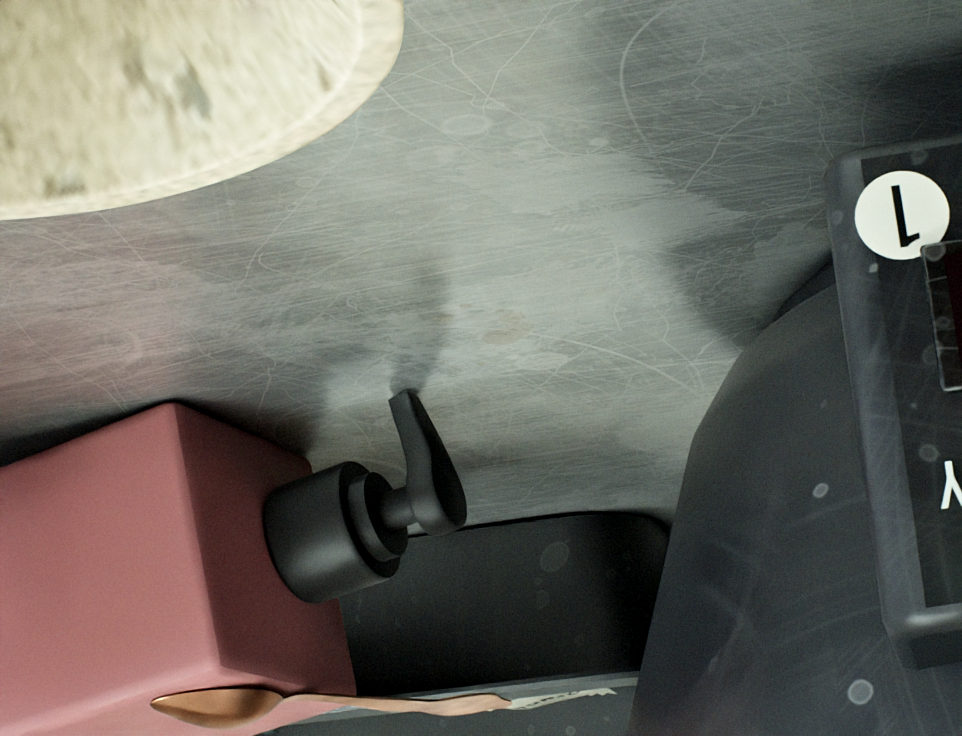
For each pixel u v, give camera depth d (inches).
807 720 16.46
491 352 21.69
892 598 14.31
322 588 22.36
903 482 14.42
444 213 18.01
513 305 20.38
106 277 18.78
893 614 14.29
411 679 27.82
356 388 22.48
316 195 17.41
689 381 23.21
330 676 23.19
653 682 19.18
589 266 19.52
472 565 28.38
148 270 18.71
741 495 18.49
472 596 28.16
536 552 28.23
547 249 19.02
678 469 26.79
